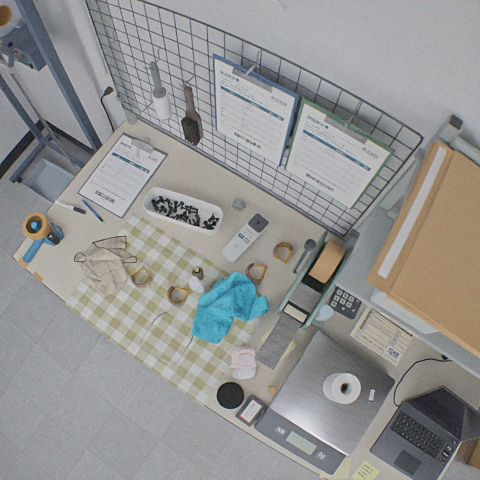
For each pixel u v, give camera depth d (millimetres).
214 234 1408
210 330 1273
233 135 1112
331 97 850
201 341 1290
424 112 713
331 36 694
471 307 559
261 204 1447
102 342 2133
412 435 1176
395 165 912
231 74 869
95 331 2151
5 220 2356
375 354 1281
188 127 1131
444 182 627
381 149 787
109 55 1155
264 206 1444
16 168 2476
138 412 2017
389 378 1196
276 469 1929
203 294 1324
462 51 535
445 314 556
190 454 1951
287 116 889
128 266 1366
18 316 2165
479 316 554
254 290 1333
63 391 2039
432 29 539
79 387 2050
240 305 1302
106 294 1320
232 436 1986
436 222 603
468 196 620
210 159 1504
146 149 1505
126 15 991
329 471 1124
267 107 904
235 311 1258
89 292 1335
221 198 1452
